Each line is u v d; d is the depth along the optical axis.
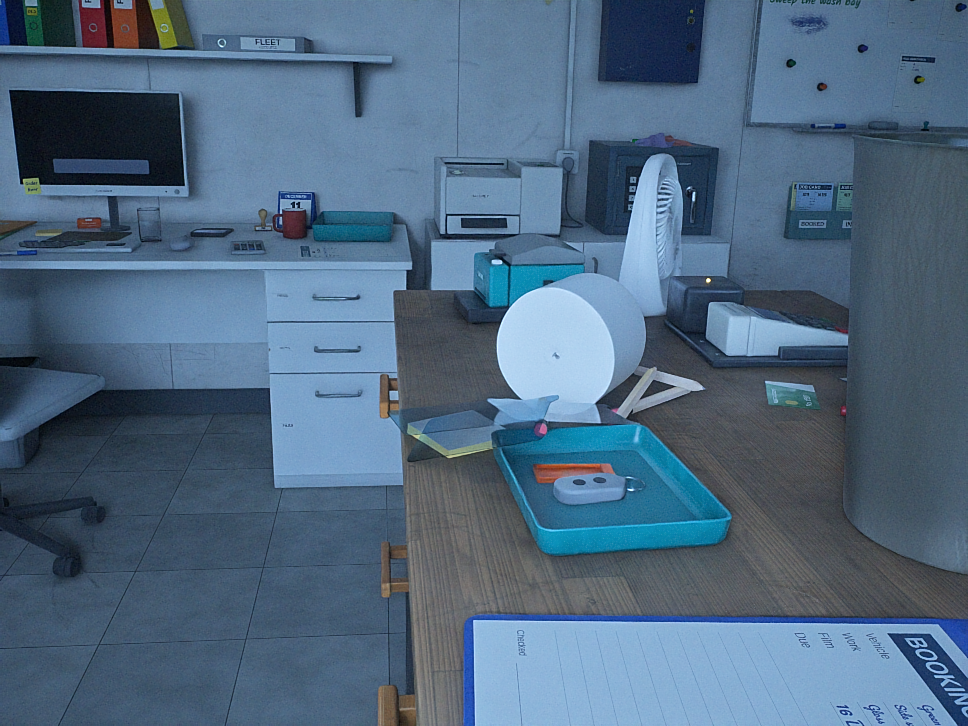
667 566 0.655
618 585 0.628
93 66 3.151
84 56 3.138
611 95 3.365
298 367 2.788
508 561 0.657
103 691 1.931
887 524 0.680
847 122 3.473
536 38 3.279
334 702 1.916
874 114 3.475
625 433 0.858
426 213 3.418
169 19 2.861
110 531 2.611
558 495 0.741
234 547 2.539
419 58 3.257
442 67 3.274
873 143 0.652
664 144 3.089
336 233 3.004
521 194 2.981
